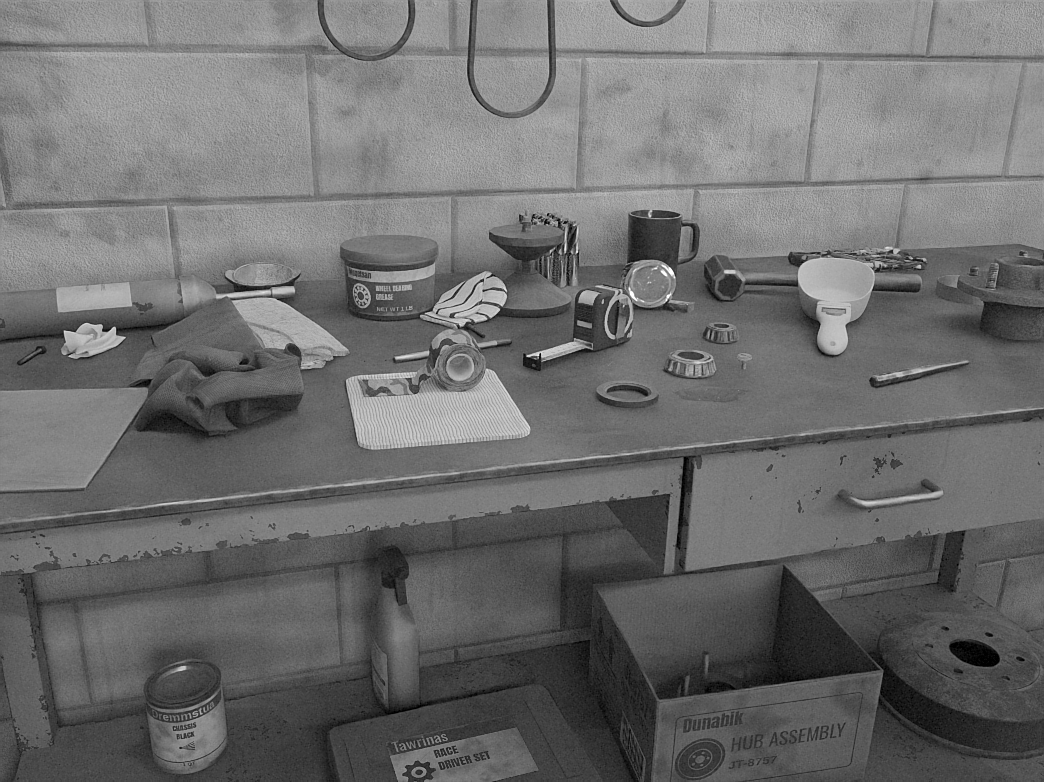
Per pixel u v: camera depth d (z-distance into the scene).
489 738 1.363
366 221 1.423
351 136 1.376
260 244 1.390
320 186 1.388
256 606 1.587
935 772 1.434
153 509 0.741
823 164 1.608
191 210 1.348
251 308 1.117
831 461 0.955
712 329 1.157
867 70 1.574
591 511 1.712
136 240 1.340
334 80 1.344
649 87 1.478
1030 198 1.755
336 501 0.832
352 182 1.398
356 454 0.834
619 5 1.344
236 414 0.882
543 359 1.055
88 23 1.235
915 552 1.972
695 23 1.463
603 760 1.446
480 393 0.970
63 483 0.765
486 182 1.454
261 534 0.823
